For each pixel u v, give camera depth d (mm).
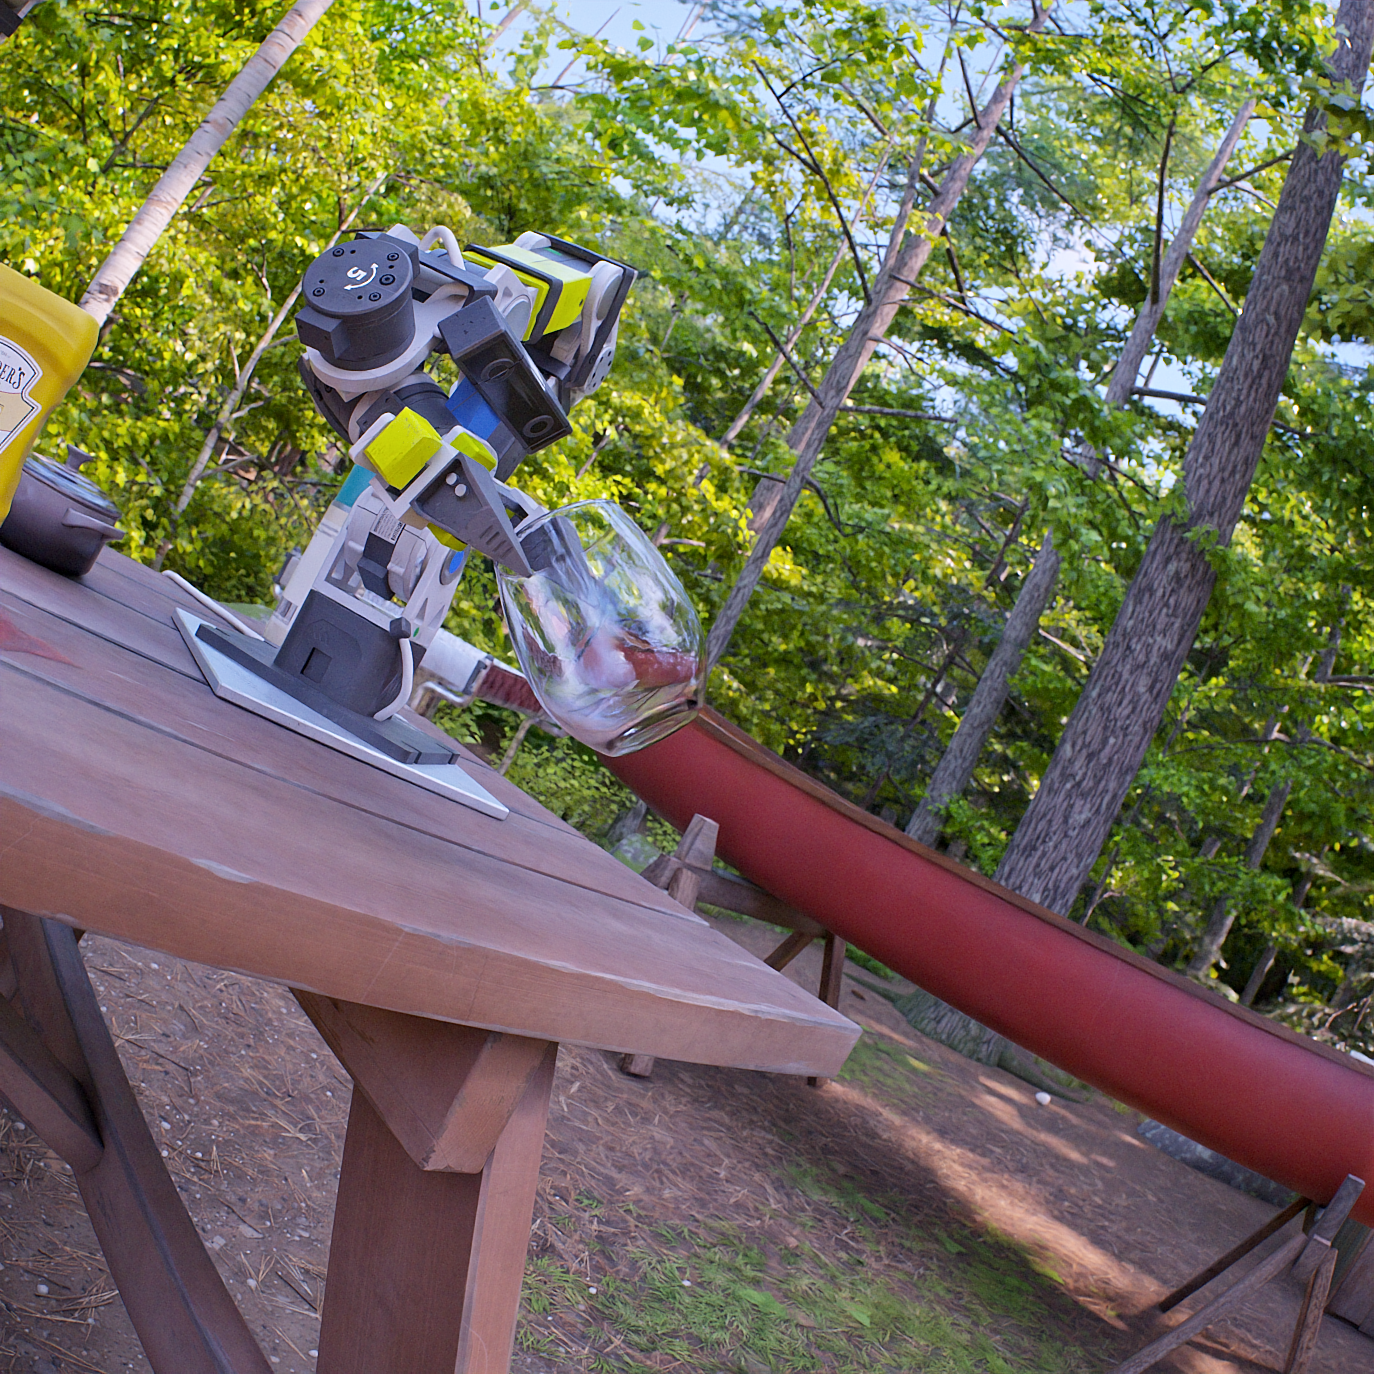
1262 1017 1836
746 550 12794
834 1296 1789
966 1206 2713
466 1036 446
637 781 3315
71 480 609
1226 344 13287
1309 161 5613
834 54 4572
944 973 2343
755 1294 1668
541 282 629
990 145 16685
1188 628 5487
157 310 5138
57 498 595
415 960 378
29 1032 645
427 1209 473
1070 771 5517
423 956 380
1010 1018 2211
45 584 563
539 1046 457
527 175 6011
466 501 468
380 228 4853
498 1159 466
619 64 5192
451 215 5030
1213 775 7834
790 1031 561
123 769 345
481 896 470
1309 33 5121
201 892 312
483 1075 440
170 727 440
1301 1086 1747
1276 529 8132
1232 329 12321
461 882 475
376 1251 484
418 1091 452
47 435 3156
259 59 2063
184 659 610
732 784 2924
